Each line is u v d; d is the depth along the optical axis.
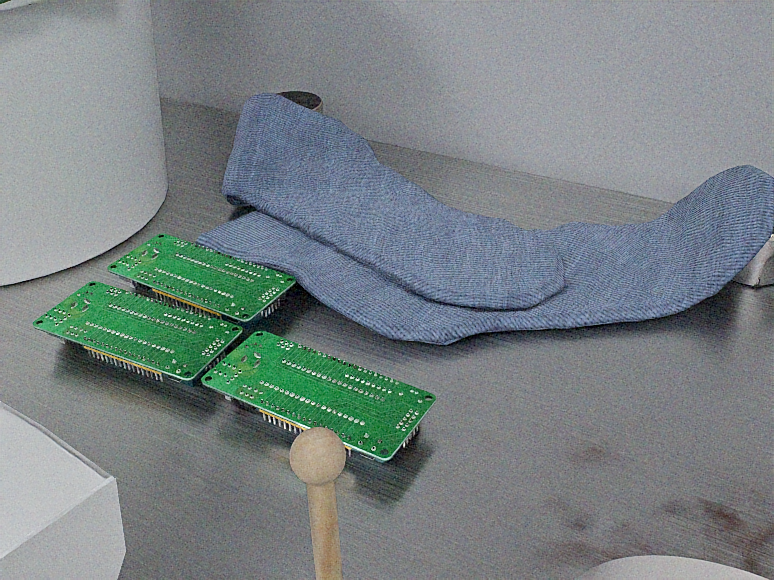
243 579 0.282
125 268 0.418
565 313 0.387
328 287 0.401
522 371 0.367
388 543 0.292
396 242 0.423
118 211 0.454
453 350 0.381
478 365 0.371
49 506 0.280
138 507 0.310
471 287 0.392
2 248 0.420
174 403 0.357
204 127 0.603
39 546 0.233
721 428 0.334
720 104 0.461
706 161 0.481
